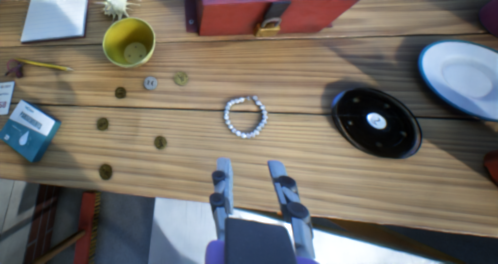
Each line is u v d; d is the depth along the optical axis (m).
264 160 0.329
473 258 0.786
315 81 0.363
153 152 0.363
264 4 0.326
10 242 0.812
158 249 0.363
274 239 0.106
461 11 0.368
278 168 0.188
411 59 0.350
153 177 0.347
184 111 0.383
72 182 0.367
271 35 0.371
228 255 0.103
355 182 0.298
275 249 0.101
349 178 0.301
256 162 0.330
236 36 0.426
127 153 0.371
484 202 0.267
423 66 0.331
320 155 0.319
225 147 0.346
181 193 0.331
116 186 0.352
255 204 0.308
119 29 0.430
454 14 0.368
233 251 0.104
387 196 0.286
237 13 0.353
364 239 0.339
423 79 0.324
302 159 0.321
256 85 0.379
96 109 0.416
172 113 0.385
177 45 0.442
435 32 0.361
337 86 0.354
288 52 0.393
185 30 0.454
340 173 0.305
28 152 0.379
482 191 0.272
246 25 0.388
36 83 0.467
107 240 1.016
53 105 0.454
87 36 0.497
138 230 1.010
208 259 0.122
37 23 0.527
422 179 0.287
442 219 0.268
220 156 0.342
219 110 0.377
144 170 0.354
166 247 0.362
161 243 0.366
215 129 0.361
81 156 0.383
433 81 0.320
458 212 0.268
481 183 0.275
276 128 0.344
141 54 0.445
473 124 0.301
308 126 0.337
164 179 0.343
